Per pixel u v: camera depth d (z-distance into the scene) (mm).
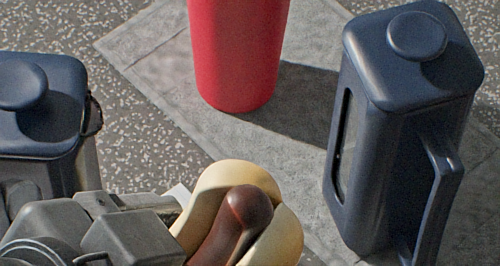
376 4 1118
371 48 839
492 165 1036
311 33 1095
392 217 942
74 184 836
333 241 997
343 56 855
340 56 1084
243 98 1030
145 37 1087
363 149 871
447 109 837
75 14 1102
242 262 583
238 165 585
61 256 555
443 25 850
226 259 605
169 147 1039
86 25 1096
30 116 809
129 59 1075
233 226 567
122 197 639
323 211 1010
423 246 910
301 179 1023
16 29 1092
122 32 1089
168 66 1073
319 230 1001
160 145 1040
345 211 954
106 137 1042
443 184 837
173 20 1097
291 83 1069
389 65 833
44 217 582
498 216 1012
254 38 958
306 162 1031
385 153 862
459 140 882
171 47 1083
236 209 561
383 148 857
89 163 864
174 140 1042
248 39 957
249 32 949
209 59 991
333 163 954
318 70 1076
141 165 1030
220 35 955
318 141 1041
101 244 570
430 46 817
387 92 822
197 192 585
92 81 1068
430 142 838
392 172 884
